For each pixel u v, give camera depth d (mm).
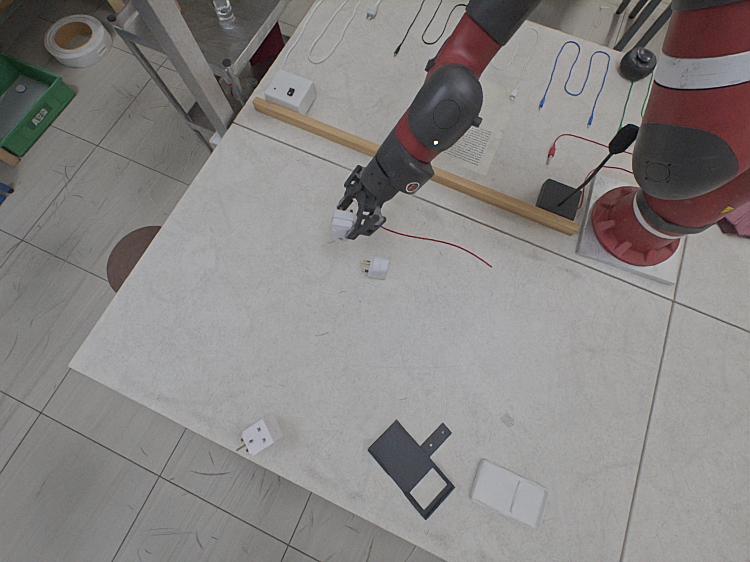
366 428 658
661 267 742
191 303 719
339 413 664
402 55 913
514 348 705
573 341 711
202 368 683
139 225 1579
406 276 743
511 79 897
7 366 1398
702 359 705
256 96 832
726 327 725
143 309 713
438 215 785
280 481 1301
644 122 430
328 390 676
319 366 688
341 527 1263
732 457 655
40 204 1600
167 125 1733
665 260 736
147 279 731
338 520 1269
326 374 684
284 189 797
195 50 666
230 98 1227
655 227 652
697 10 324
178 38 622
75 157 1672
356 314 718
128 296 720
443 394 677
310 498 1287
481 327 716
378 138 840
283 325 709
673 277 736
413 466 637
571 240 774
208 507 1273
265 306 720
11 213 1585
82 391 1377
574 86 895
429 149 486
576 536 614
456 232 774
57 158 1668
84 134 1710
